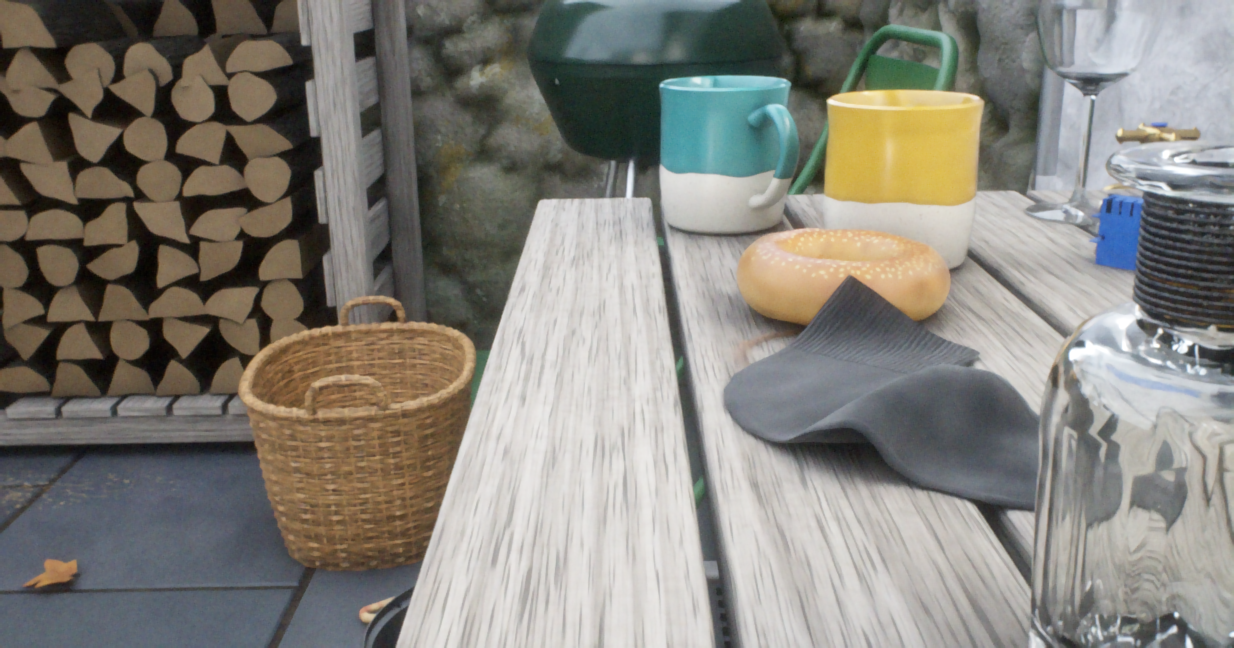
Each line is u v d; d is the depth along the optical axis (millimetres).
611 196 2397
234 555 1872
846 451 422
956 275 650
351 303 2074
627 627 314
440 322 2820
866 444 428
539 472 410
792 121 710
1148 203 252
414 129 2692
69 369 2227
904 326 528
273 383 1978
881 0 2484
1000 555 347
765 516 374
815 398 464
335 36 1999
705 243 734
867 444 428
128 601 1741
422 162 2701
